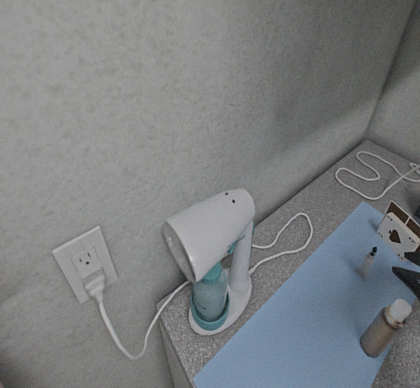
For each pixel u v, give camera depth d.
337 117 0.766
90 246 0.363
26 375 0.396
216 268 0.430
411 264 0.602
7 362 0.362
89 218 0.347
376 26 0.671
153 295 0.532
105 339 0.489
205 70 0.367
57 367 0.435
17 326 0.347
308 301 0.532
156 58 0.311
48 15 0.227
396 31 0.777
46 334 0.387
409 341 0.480
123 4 0.262
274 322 0.500
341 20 0.547
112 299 0.452
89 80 0.272
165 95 0.342
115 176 0.345
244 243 0.446
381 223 0.672
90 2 0.243
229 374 0.436
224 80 0.400
